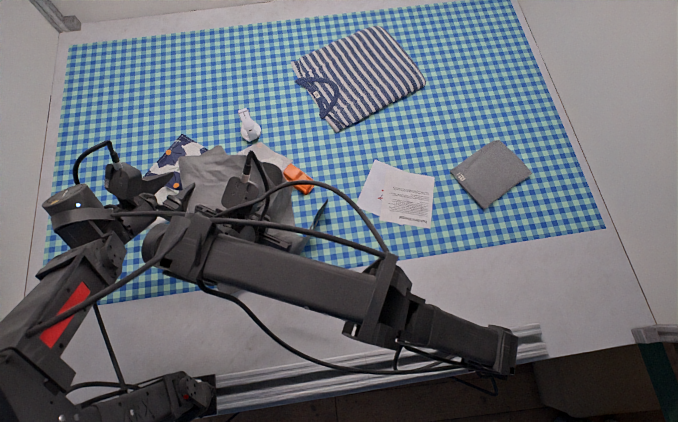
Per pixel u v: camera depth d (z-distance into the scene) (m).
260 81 0.869
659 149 0.633
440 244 0.736
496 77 0.876
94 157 0.799
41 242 0.735
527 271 0.719
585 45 0.761
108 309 0.691
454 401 1.412
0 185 0.681
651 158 0.650
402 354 0.648
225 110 0.841
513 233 0.744
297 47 0.904
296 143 0.812
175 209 0.565
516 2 0.960
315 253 0.729
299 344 0.672
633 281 0.713
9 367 0.255
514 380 1.438
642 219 0.685
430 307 0.437
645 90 0.644
